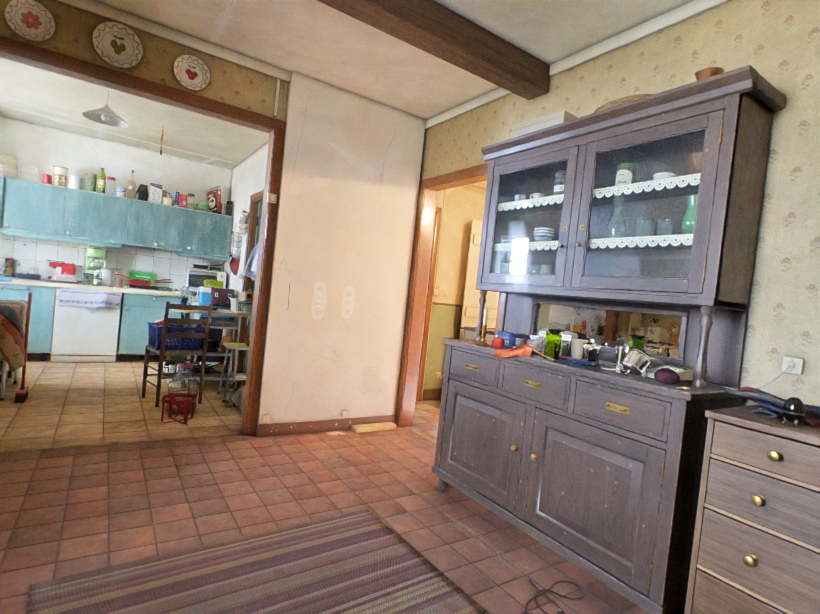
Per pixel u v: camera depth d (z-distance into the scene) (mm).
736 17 1984
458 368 2619
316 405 3553
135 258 5841
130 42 2748
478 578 1891
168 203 5720
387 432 3741
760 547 1410
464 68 2629
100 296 5141
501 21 2434
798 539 1337
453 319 5175
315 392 3539
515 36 2556
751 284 1867
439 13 2335
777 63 1847
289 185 3301
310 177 3382
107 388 4184
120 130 5124
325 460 3000
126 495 2272
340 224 3543
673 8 2194
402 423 3934
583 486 1910
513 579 1914
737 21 1979
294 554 1914
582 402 1937
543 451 2093
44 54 2531
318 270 3474
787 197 1788
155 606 1537
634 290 2027
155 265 5969
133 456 2747
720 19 2037
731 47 1992
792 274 1758
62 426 3118
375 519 2278
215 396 4297
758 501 1395
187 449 2942
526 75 2703
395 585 1780
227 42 2950
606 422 1843
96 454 2721
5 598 1515
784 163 1804
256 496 2404
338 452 3171
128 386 4329
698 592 1542
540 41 2579
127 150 5708
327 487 2600
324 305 3523
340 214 3536
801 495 1338
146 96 2880
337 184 3503
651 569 1650
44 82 3948
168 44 2862
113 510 2121
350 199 3572
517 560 2056
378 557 1956
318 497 2466
